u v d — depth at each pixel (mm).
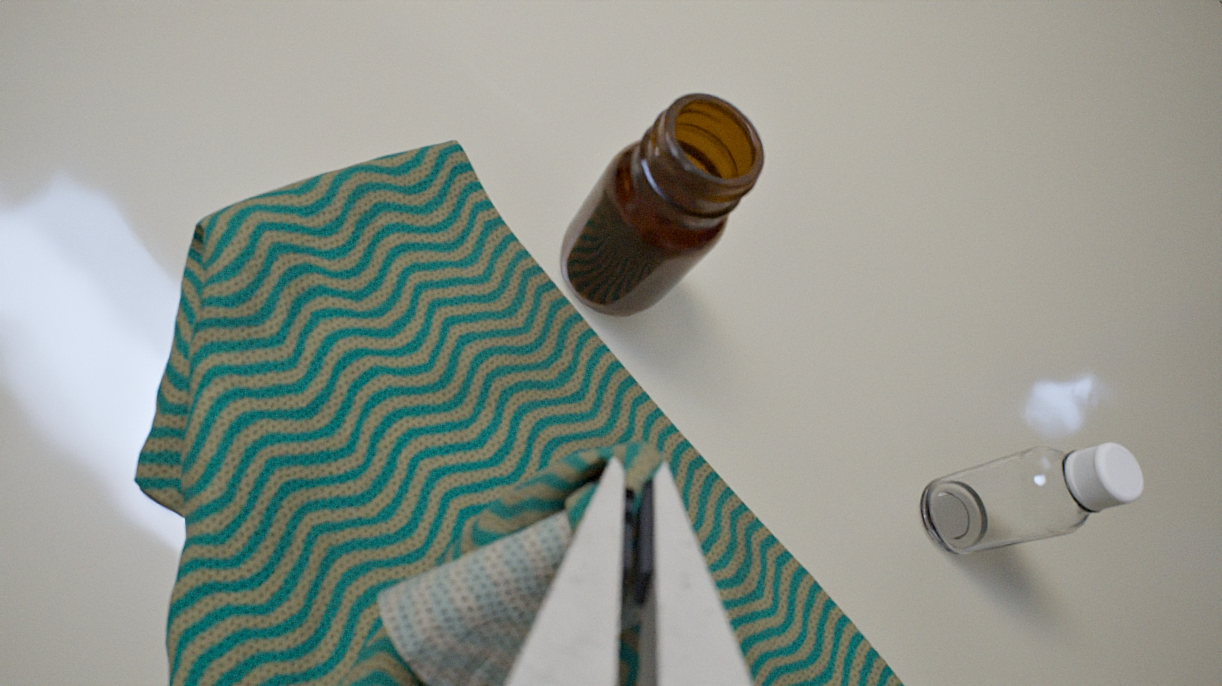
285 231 255
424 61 324
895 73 451
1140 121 545
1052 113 502
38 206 244
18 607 205
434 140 311
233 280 237
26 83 257
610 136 348
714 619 111
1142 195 507
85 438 226
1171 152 545
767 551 297
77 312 237
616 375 301
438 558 248
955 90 468
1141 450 409
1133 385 427
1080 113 516
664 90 372
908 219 406
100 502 221
